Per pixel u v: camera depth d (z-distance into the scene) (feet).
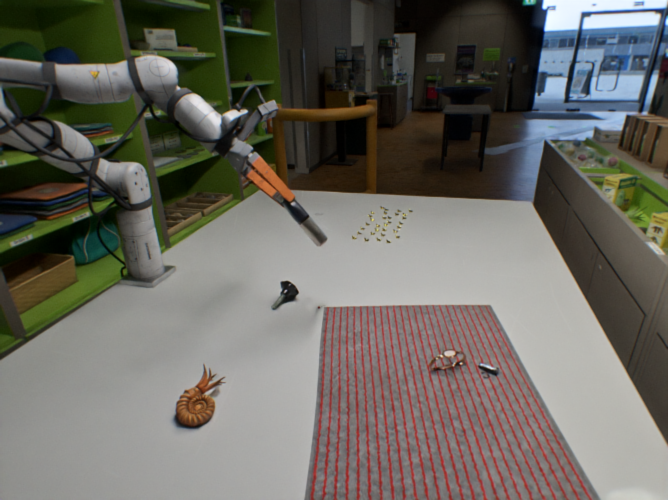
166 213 8.624
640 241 3.464
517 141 24.574
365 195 6.576
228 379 2.762
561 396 2.562
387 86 29.805
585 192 5.092
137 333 3.264
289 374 2.794
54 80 2.476
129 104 6.408
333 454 2.197
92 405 2.572
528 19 35.887
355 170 18.665
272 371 2.825
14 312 4.906
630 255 3.631
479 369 2.782
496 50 37.435
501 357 2.890
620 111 37.525
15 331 4.939
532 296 3.656
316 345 3.078
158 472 2.136
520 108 38.793
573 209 5.541
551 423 2.356
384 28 30.647
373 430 2.336
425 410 2.463
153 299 3.740
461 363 2.819
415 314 3.406
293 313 3.482
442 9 37.307
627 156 6.113
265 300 3.685
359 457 2.177
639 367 3.263
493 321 3.292
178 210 8.697
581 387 2.629
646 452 2.186
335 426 2.367
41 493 2.042
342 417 2.427
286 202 2.972
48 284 5.675
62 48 5.916
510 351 2.948
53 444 2.309
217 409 2.521
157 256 4.004
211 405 2.454
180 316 3.475
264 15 10.642
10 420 2.474
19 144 2.680
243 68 11.343
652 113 18.845
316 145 18.840
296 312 3.495
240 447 2.266
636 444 2.233
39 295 5.567
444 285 3.868
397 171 18.332
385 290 3.805
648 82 35.464
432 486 2.020
